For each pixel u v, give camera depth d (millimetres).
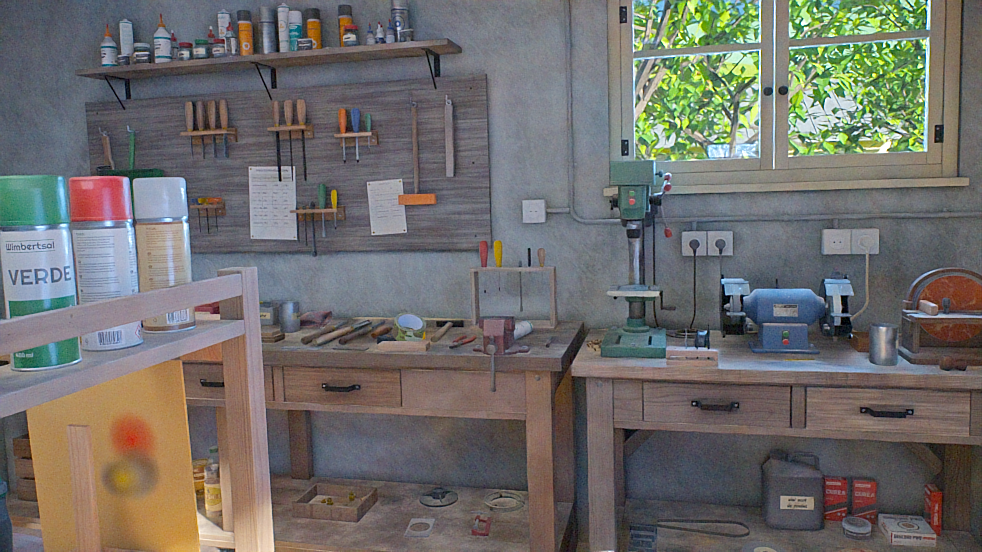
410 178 2844
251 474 1039
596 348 2402
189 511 988
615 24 2652
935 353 2122
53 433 1025
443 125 2791
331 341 2517
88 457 954
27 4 3223
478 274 2846
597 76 2666
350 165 2898
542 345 2346
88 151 3221
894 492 2560
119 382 986
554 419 2288
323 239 2958
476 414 2295
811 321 2249
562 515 2643
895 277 2493
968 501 2421
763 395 2118
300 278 3032
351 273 2975
